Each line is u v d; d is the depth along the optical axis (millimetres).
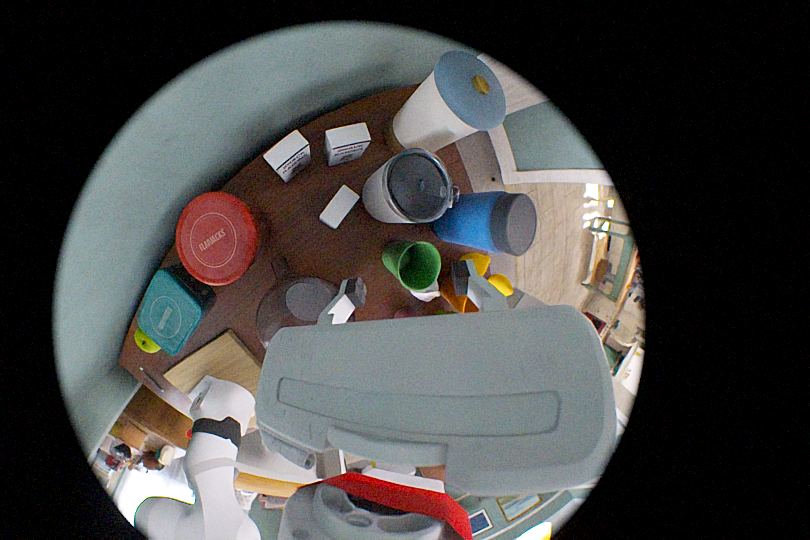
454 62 51
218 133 115
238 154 180
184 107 56
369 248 299
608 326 1669
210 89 56
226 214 170
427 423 60
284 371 107
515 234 147
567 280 1709
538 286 1612
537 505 1222
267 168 206
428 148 174
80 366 132
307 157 186
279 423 88
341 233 279
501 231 148
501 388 50
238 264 204
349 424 72
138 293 251
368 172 234
